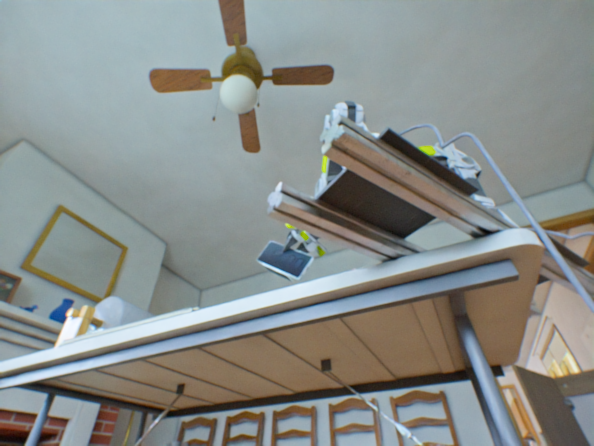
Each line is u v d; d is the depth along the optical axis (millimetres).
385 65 1979
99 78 1996
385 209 513
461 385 2339
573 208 2704
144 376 965
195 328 686
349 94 2121
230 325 666
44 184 2354
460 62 1977
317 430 2593
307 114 2227
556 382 1743
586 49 1936
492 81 2077
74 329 1077
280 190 453
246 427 2866
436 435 2237
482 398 824
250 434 2814
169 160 2508
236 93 1540
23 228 2132
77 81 2007
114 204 2877
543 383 1635
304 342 769
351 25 1802
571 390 1683
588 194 2715
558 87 2120
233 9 1491
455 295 537
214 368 918
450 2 1727
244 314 637
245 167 2582
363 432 2442
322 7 1730
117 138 2339
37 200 2272
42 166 2383
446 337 766
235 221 3104
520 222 2834
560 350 4746
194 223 3112
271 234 3278
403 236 571
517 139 2437
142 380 1000
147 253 3064
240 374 952
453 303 568
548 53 1948
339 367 941
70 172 2576
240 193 2810
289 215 465
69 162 2498
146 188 2735
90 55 1889
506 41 1889
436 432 2247
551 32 1857
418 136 2393
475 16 1783
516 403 8578
